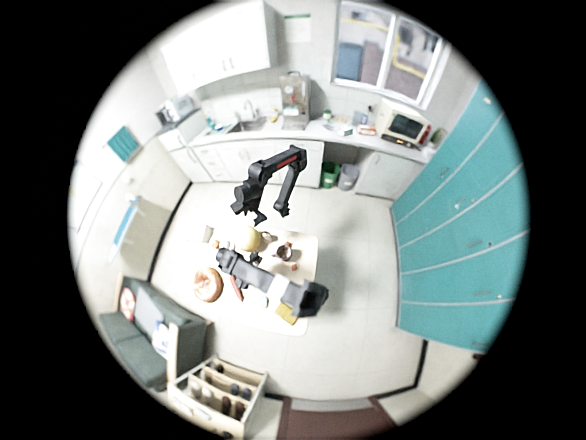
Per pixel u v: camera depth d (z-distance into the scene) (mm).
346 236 1527
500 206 233
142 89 526
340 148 1705
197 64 560
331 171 1801
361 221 1613
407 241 1184
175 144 1216
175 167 1585
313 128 1154
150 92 657
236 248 741
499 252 218
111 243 643
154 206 1315
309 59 770
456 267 523
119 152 594
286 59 784
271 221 1646
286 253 718
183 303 1126
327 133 1103
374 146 1029
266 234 743
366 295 1198
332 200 1771
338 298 1209
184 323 729
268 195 1837
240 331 1042
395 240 1441
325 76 910
